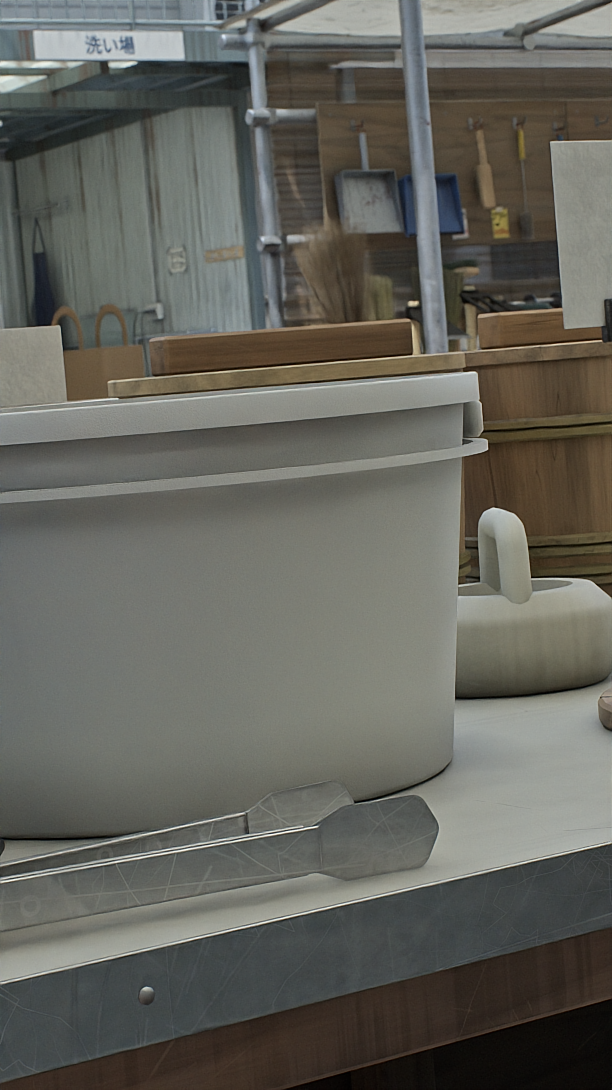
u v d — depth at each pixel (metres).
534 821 0.927
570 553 1.605
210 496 0.943
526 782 1.012
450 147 8.521
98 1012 0.759
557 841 0.886
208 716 0.956
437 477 1.019
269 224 8.191
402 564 0.998
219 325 12.986
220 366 1.512
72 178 14.139
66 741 0.958
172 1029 0.774
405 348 1.576
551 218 8.775
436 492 1.019
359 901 0.814
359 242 7.895
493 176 8.628
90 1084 0.821
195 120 12.969
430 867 0.859
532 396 1.602
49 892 0.798
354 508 0.974
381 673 0.994
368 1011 0.883
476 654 1.260
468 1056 1.791
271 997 0.795
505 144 8.655
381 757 0.999
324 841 0.843
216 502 0.944
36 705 0.959
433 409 1.010
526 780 1.017
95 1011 0.759
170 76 12.756
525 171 8.707
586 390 1.592
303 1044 0.868
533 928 0.855
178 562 0.945
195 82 13.036
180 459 0.938
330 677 0.976
